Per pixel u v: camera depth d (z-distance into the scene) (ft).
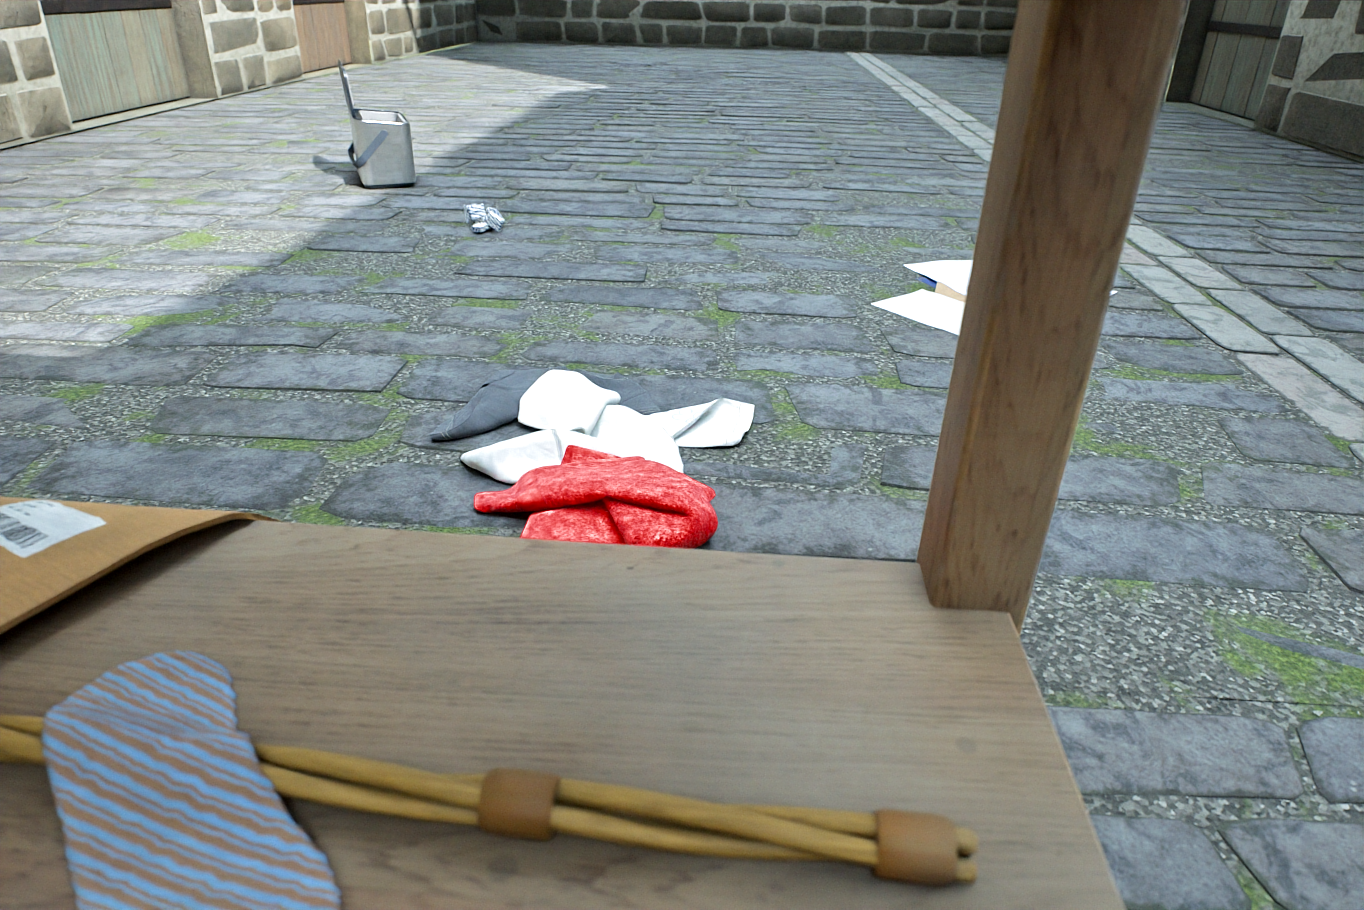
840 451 3.625
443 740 1.337
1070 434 1.456
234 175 8.277
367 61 18.746
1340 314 5.327
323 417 3.797
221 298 5.161
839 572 1.740
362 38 18.530
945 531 1.579
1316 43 11.473
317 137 10.256
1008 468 1.495
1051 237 1.305
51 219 6.745
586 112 12.622
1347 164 10.358
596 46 24.963
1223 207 8.021
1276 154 10.907
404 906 1.094
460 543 1.802
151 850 1.144
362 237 6.368
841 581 1.714
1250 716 2.342
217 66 13.218
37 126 9.858
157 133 10.499
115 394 3.977
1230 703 2.386
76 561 1.606
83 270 5.608
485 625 1.577
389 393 4.038
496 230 6.533
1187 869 1.913
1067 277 1.332
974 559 1.589
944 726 1.383
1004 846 1.189
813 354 4.558
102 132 10.489
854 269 5.929
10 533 1.669
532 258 6.004
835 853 1.116
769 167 9.083
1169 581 2.868
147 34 12.250
